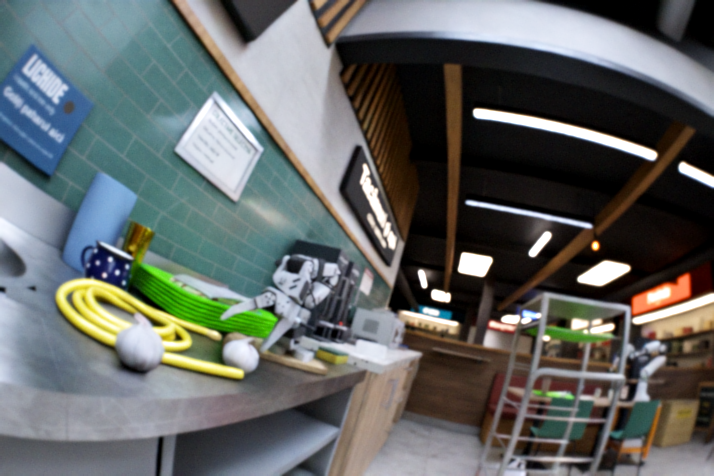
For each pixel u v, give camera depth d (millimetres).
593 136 1713
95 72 341
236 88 806
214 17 612
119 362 161
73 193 380
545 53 967
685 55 763
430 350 3257
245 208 1012
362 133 1935
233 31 709
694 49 760
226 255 954
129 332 167
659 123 1477
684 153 1511
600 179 2563
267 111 1008
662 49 826
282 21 905
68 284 199
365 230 2337
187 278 584
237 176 935
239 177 946
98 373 122
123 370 153
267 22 780
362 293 2571
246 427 486
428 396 3035
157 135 586
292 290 434
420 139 3168
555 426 1441
